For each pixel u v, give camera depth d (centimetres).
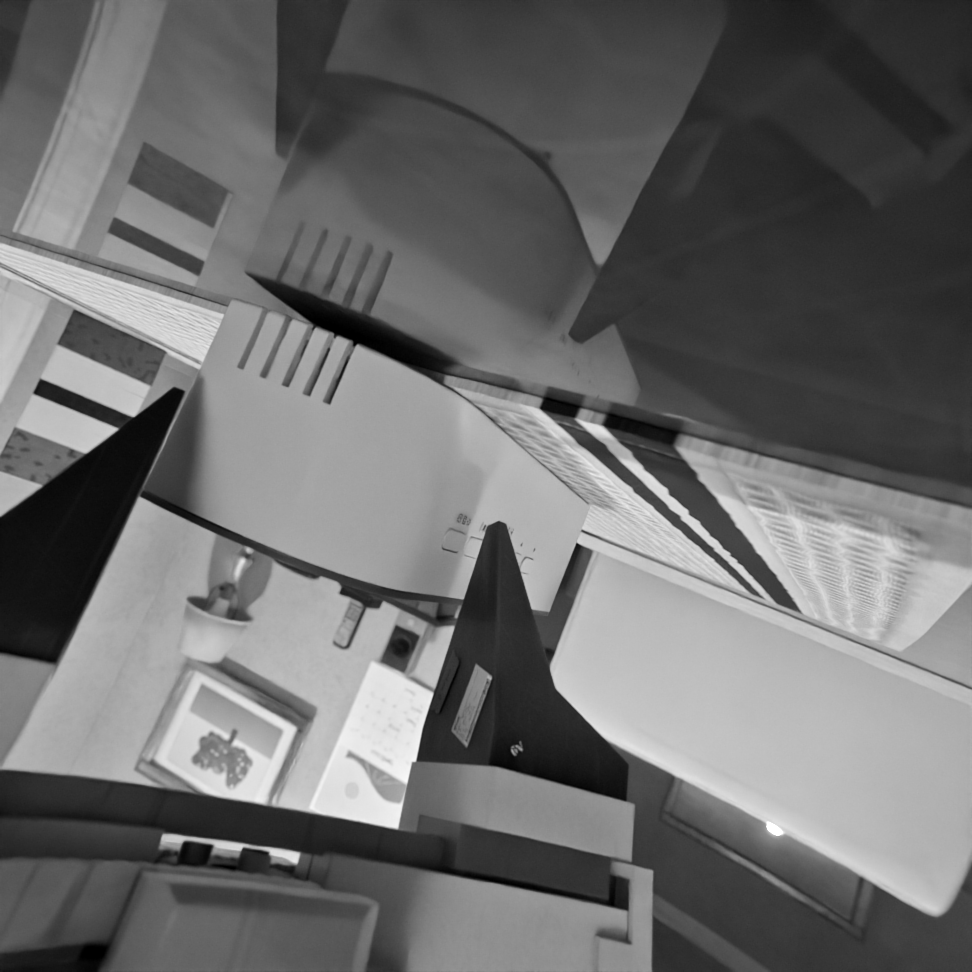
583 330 9.3
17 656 11.1
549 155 5.7
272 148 7.8
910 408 7.6
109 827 11.7
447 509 17.0
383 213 8.2
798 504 13.1
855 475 10.8
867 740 81.1
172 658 217.0
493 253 8.0
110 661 216.5
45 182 14.4
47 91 9.4
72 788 12.0
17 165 14.1
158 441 14.0
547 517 24.4
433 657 193.5
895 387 7.3
